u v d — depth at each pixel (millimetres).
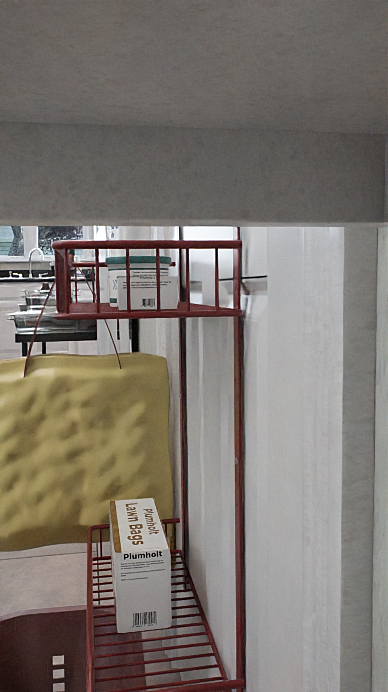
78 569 1697
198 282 884
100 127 255
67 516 1092
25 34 164
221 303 745
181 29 162
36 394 1061
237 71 194
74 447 1082
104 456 1093
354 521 347
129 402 1099
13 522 1080
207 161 264
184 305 801
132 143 258
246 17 156
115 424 1099
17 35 165
